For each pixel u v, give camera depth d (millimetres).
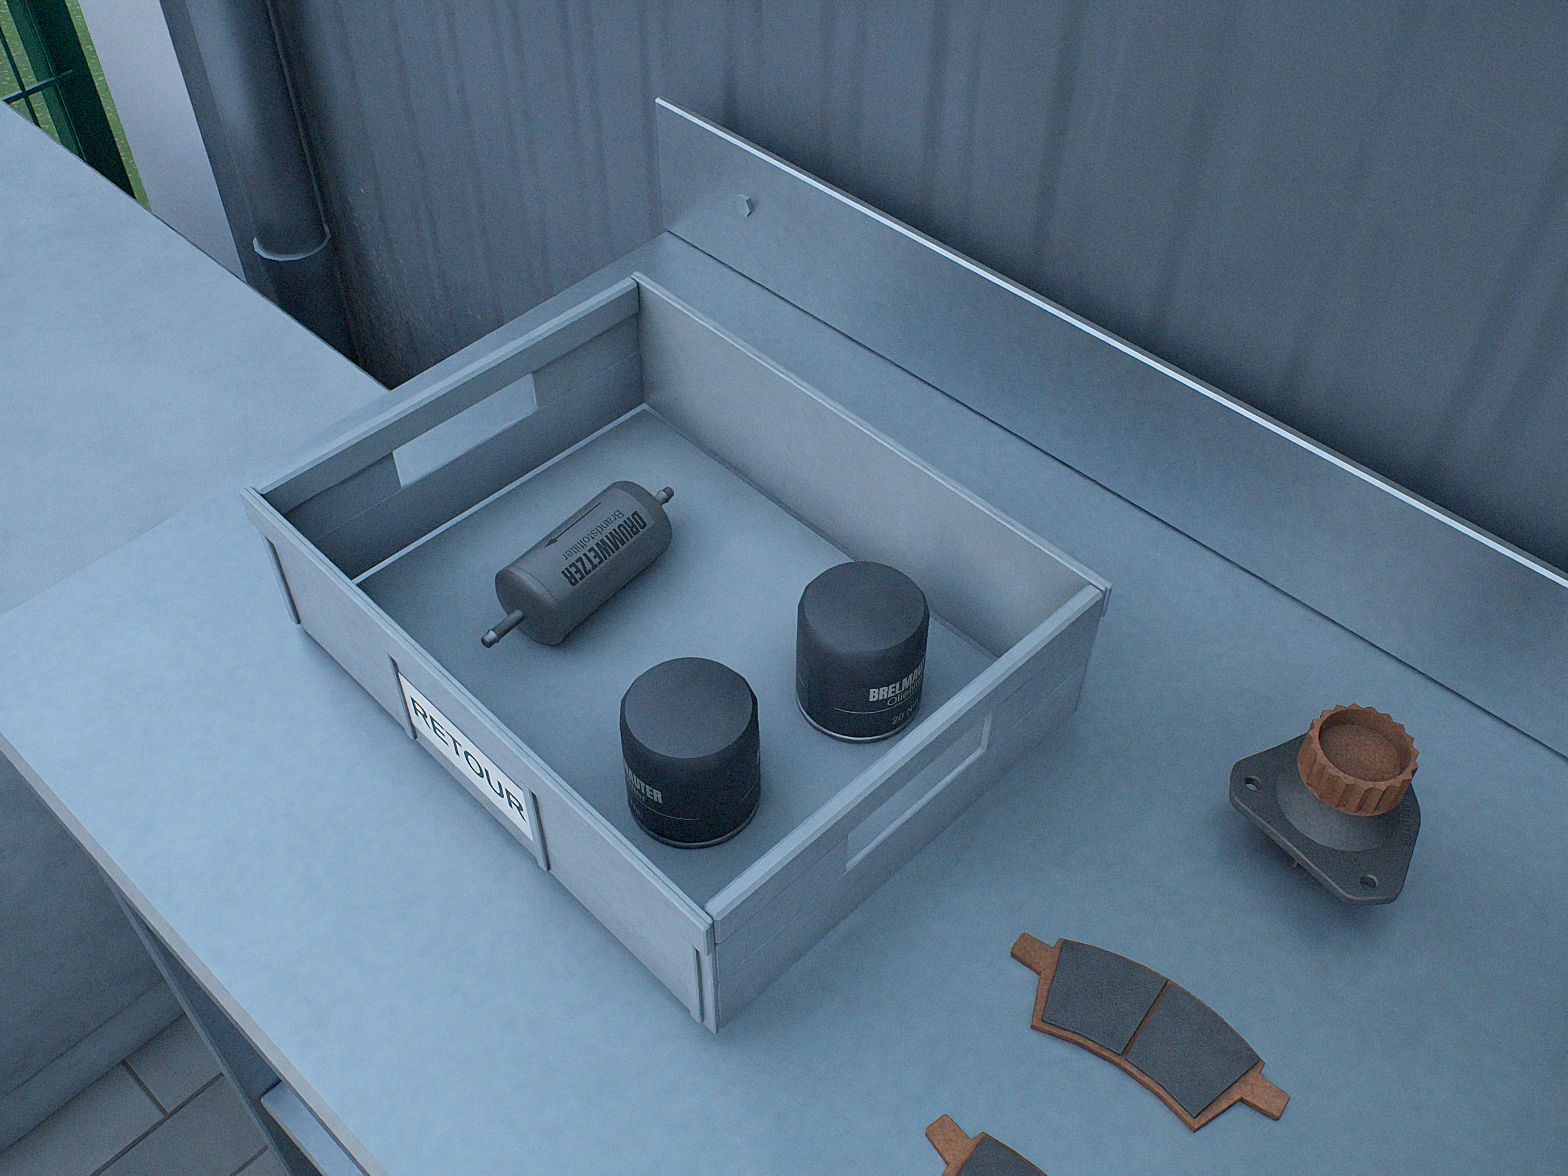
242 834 871
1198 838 872
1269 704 938
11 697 936
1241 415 942
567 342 1007
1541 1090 772
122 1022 1635
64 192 1690
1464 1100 768
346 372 1485
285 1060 781
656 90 1258
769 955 775
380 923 833
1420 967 818
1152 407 991
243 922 833
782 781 887
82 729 920
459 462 1004
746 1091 770
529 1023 794
